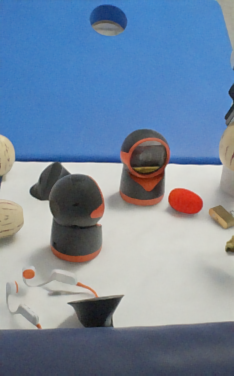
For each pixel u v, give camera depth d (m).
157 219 1.362
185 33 1.917
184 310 1.117
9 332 0.915
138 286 1.164
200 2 2.031
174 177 1.523
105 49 1.841
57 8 1.950
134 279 1.182
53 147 1.582
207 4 2.027
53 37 1.860
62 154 1.571
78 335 0.915
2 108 1.655
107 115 1.667
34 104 1.673
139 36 1.890
